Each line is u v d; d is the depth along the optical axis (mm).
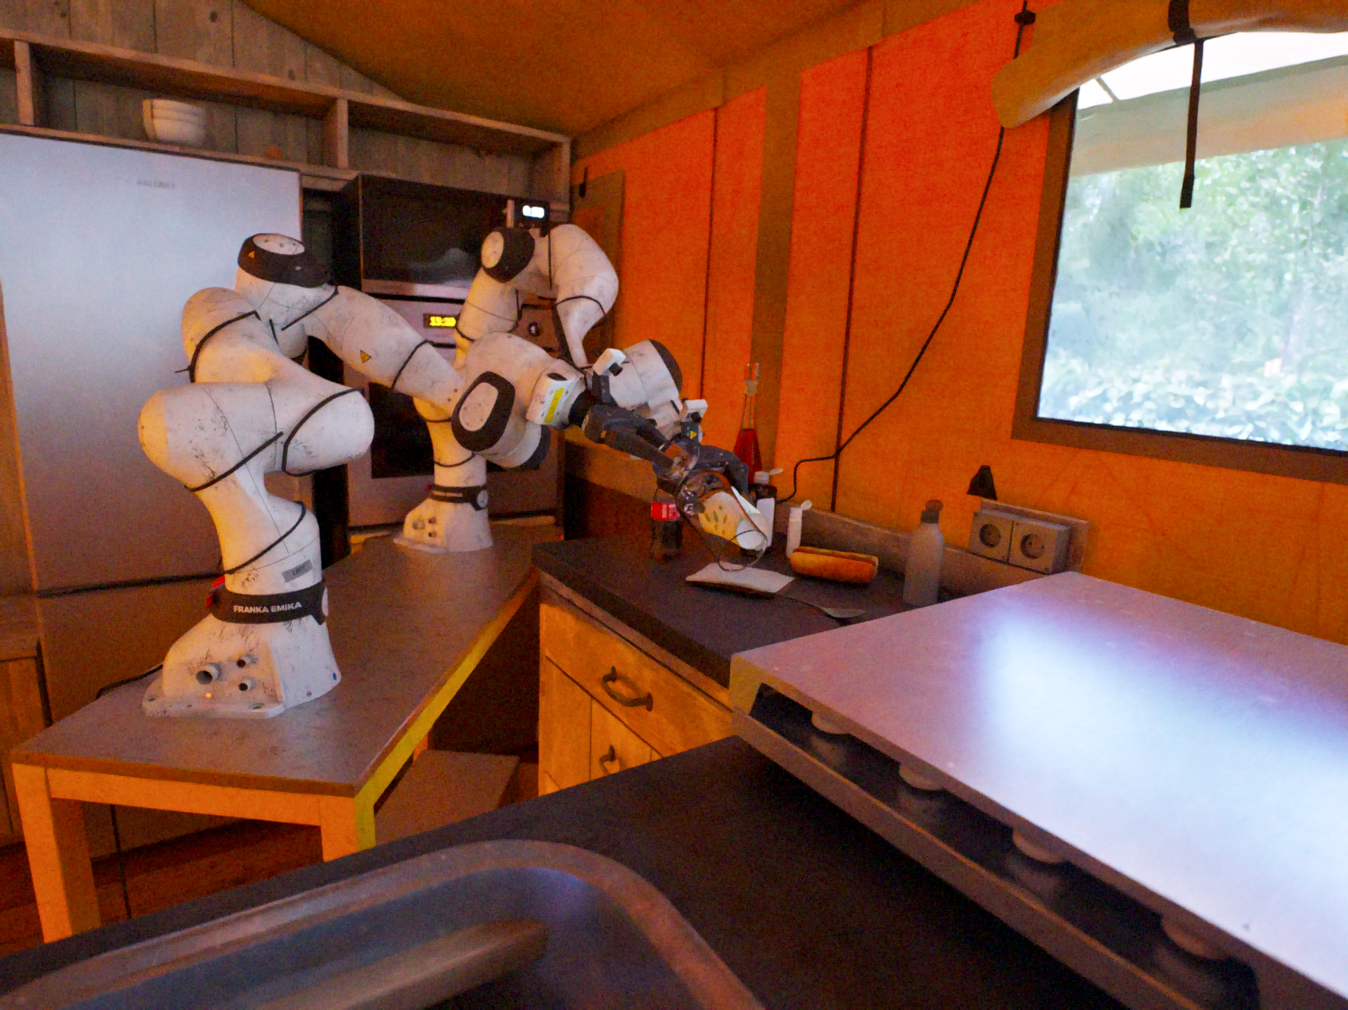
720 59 1760
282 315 1062
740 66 1734
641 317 2190
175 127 1844
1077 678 657
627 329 2260
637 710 1152
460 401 1016
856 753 624
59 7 1840
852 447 1543
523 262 1353
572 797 628
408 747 881
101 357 1553
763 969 456
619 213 2223
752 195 1738
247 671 864
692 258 1959
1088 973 421
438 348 1952
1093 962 418
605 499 2274
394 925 501
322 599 917
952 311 1317
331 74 2223
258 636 862
